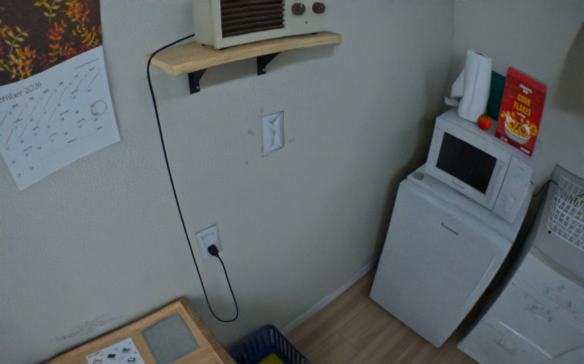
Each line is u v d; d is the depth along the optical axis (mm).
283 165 973
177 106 660
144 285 814
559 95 959
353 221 1454
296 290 1410
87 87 490
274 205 1031
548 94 1008
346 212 1369
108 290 730
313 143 1017
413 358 1385
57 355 656
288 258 1235
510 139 950
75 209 584
